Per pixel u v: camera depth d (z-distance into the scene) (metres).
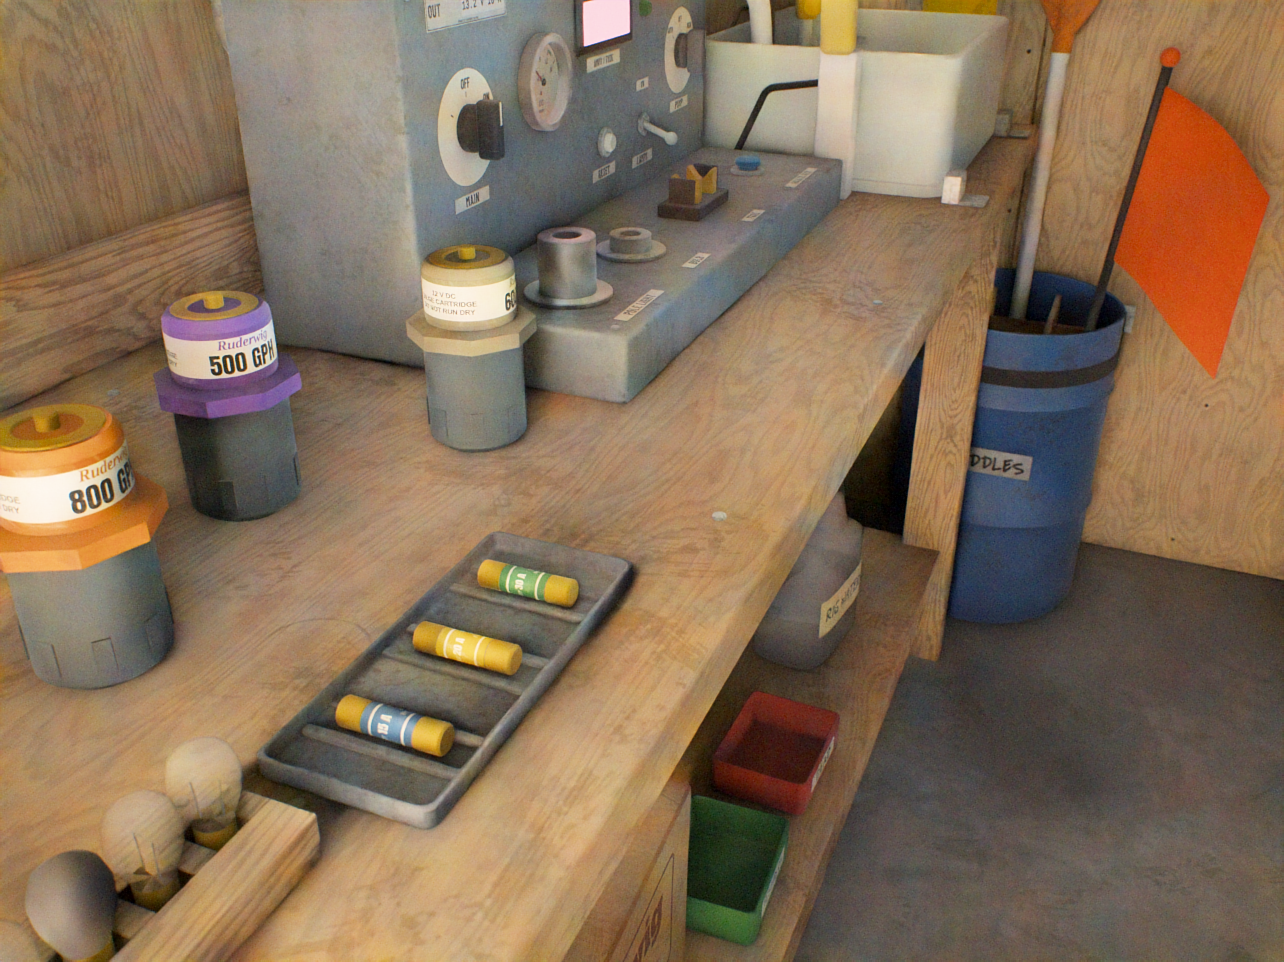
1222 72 1.972
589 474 0.730
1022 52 2.074
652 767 0.515
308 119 0.817
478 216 0.901
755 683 1.653
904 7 2.116
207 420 0.639
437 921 0.424
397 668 0.551
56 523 0.496
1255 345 2.135
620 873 0.990
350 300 0.871
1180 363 2.198
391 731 0.495
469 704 0.528
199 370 0.629
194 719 0.522
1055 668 2.052
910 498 1.950
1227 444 2.228
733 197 1.124
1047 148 2.057
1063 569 2.155
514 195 0.947
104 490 0.504
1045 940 1.537
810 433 0.783
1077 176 2.127
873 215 1.258
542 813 0.472
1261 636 2.139
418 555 0.645
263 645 0.571
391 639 0.564
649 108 1.166
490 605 0.597
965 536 2.095
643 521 0.679
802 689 1.641
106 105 0.861
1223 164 1.599
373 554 0.646
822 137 1.291
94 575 0.510
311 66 0.798
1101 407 2.025
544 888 0.438
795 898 1.313
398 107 0.786
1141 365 2.226
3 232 0.802
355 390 0.842
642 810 0.513
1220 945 1.531
